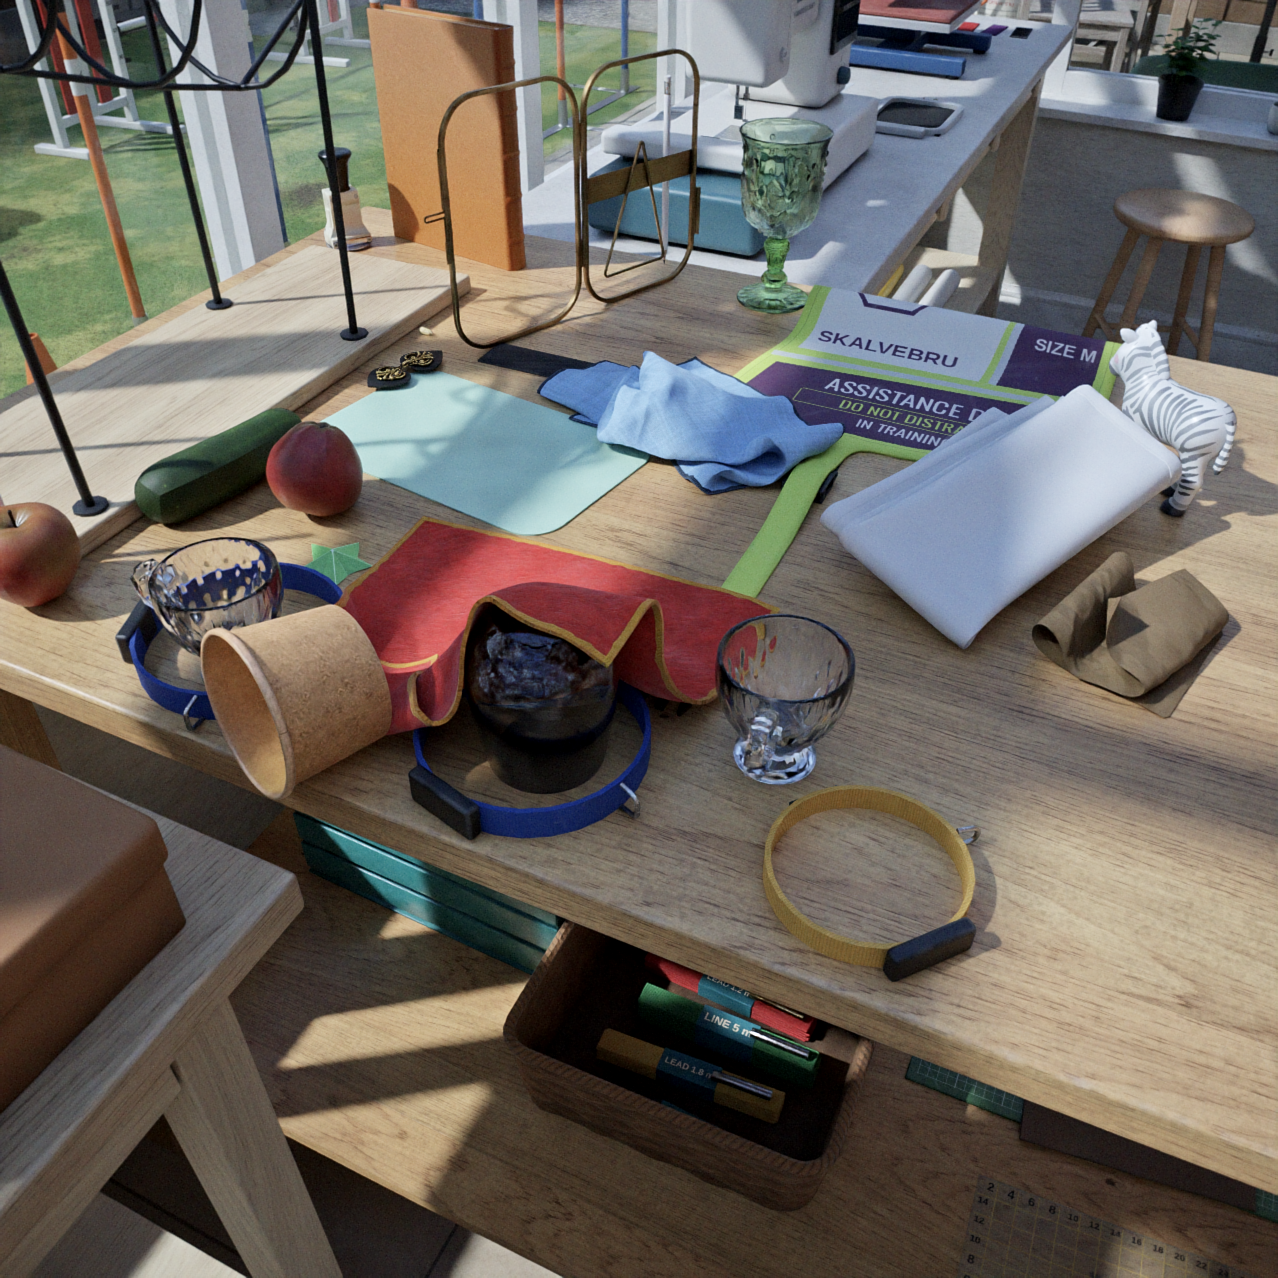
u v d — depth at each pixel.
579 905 0.587
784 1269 1.049
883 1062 1.213
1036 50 2.482
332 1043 1.225
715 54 1.556
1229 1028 0.521
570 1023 1.238
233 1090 0.687
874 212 1.648
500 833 0.607
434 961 1.307
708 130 1.667
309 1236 0.837
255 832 1.597
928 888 0.583
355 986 1.280
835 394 0.990
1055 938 0.560
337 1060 1.210
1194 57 2.683
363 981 1.286
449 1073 1.200
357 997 1.270
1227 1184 1.103
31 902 0.499
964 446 0.817
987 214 2.938
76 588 0.773
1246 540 0.829
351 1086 1.187
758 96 1.782
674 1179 1.115
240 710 0.652
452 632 0.736
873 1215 1.088
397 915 1.356
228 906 0.595
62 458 0.871
